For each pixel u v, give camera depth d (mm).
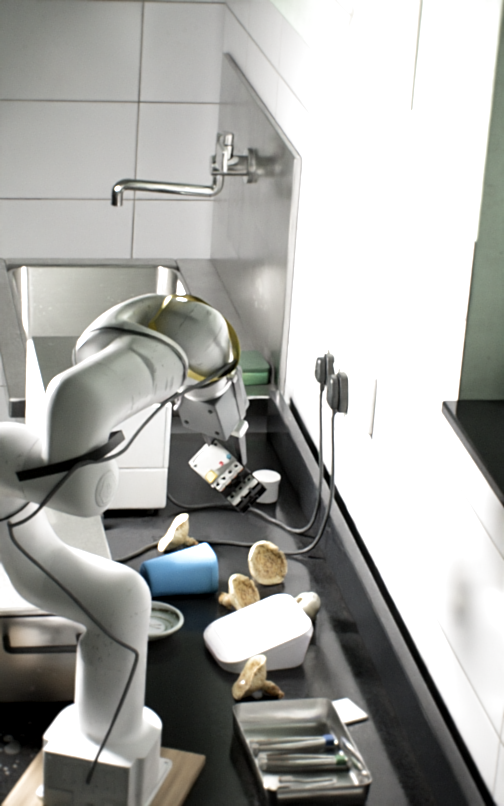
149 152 4266
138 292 4243
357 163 3122
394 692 2782
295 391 3561
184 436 3568
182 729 2711
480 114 2526
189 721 2730
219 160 3636
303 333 3496
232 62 4069
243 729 2717
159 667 2852
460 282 2609
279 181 3612
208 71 4224
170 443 3538
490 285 2576
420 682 2708
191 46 4199
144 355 2359
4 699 2677
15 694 2677
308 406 3463
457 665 2635
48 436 2297
